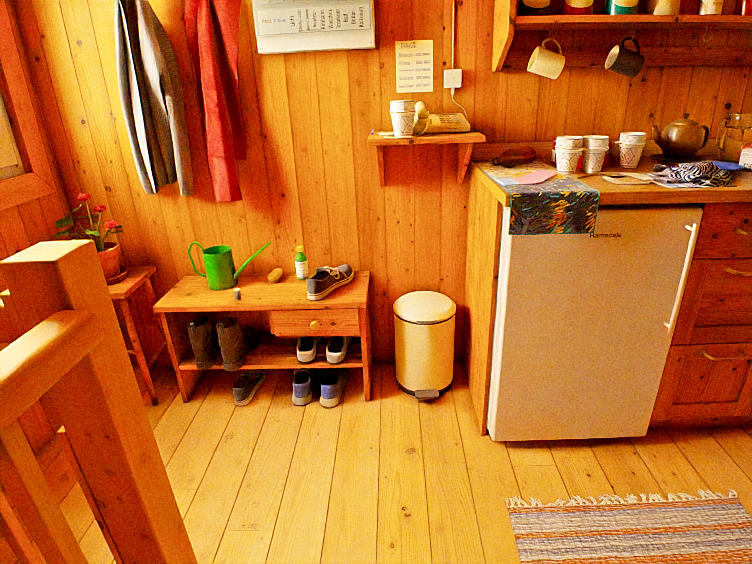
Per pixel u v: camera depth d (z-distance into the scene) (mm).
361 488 1430
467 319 1879
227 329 1676
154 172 1677
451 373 1867
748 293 1312
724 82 1566
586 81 1584
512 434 1519
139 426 675
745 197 1159
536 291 1303
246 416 1771
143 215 1830
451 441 1604
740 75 1554
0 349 1468
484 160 1690
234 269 1794
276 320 1669
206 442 1644
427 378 1800
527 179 1317
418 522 1307
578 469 1456
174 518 767
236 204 1802
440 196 1769
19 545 809
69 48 1578
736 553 1142
